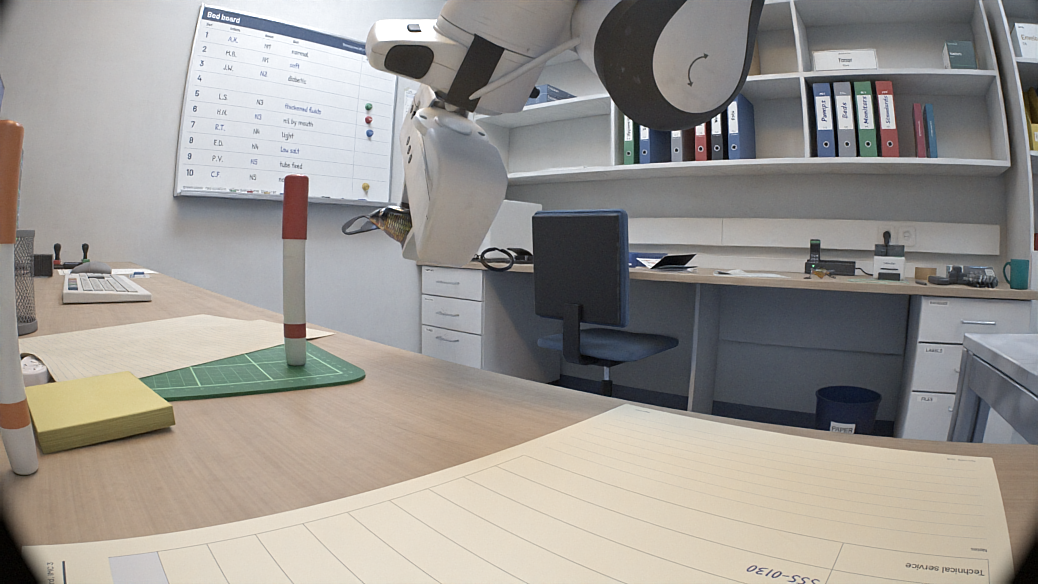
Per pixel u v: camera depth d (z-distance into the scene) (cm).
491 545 13.9
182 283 89.7
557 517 15.8
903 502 13.5
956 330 120.3
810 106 196.1
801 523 13.8
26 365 20.5
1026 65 112.5
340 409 26.5
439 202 33.5
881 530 12.1
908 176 181.9
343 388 30.6
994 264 154.4
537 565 12.8
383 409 27.2
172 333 39.9
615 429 24.6
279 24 201.6
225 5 180.2
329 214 233.4
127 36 147.0
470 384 33.5
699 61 27.1
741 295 230.0
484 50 32.9
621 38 27.7
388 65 32.9
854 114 190.4
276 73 204.1
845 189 202.2
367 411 26.6
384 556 12.7
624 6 27.6
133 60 151.3
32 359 22.0
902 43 177.4
